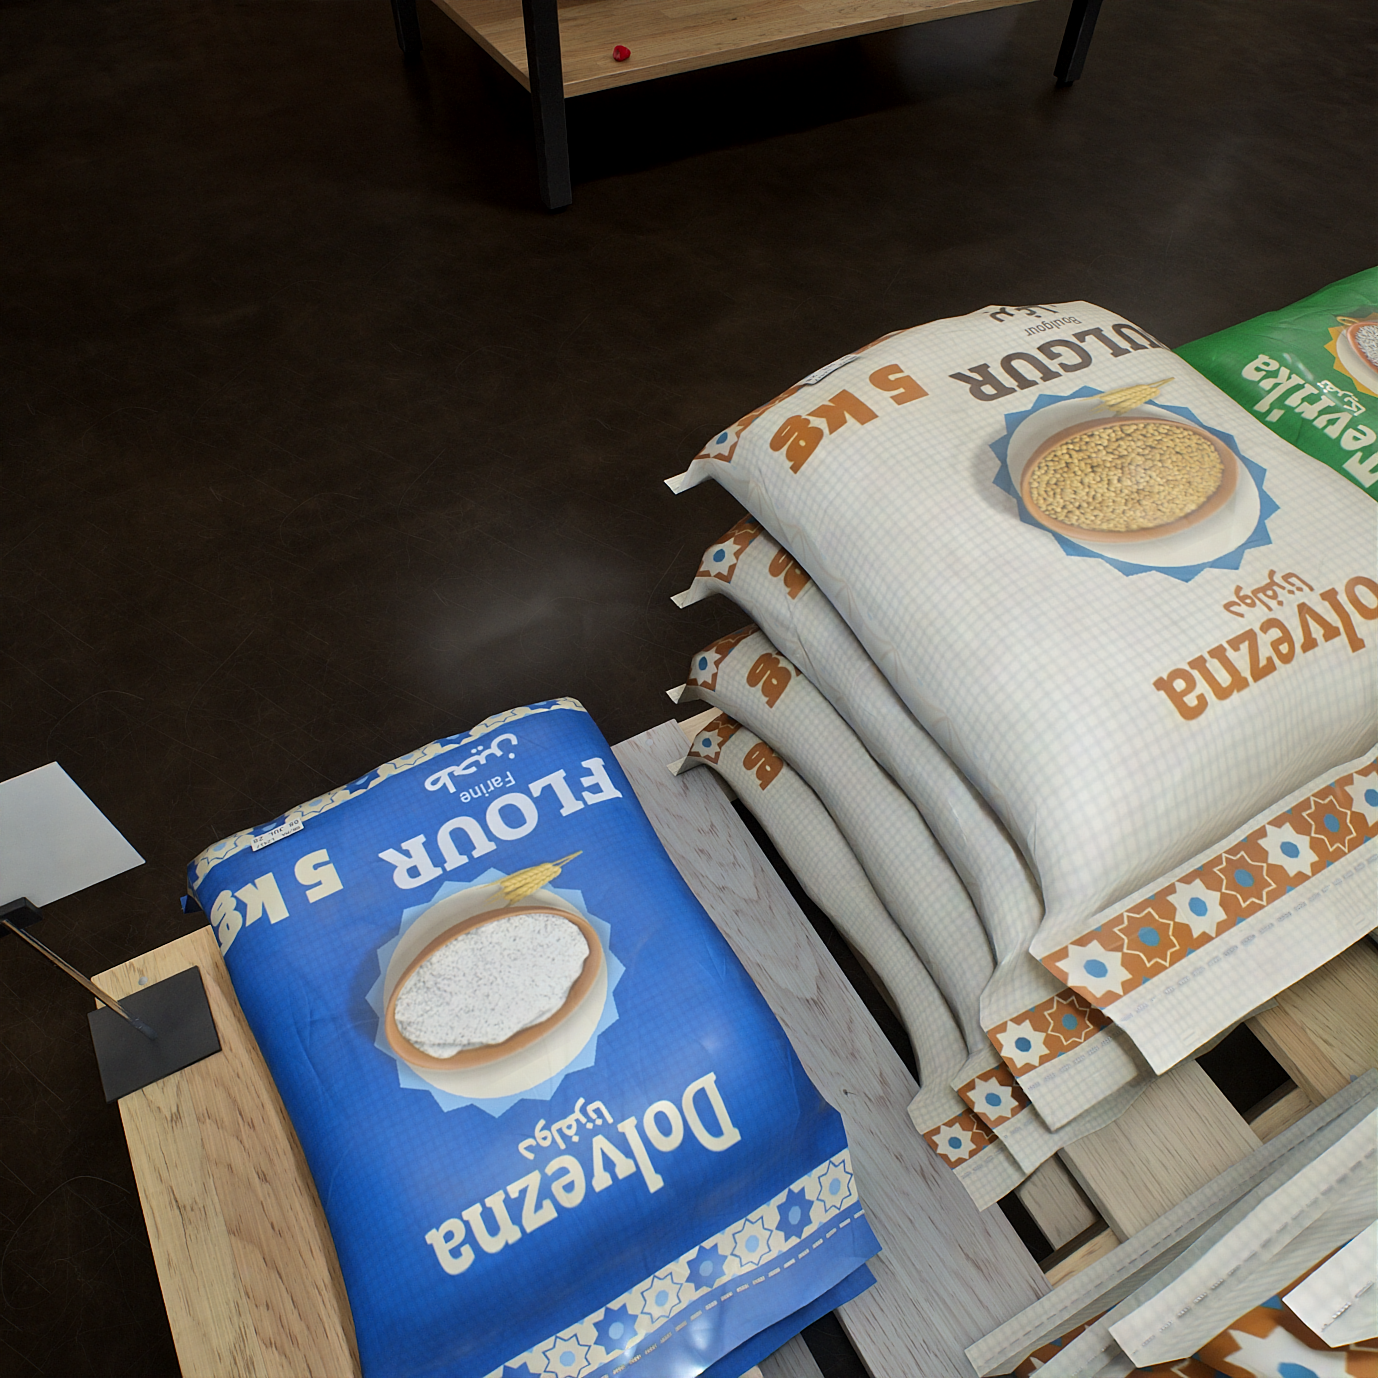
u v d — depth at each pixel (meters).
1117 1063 0.498
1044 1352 0.540
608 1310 0.513
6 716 1.032
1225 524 0.443
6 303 1.483
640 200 1.668
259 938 0.536
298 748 1.013
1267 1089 0.821
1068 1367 0.473
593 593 1.141
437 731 1.027
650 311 1.474
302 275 1.526
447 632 1.105
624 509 1.223
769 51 1.606
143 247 1.575
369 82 1.942
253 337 1.429
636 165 1.741
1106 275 1.553
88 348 1.414
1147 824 0.387
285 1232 0.624
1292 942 0.422
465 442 1.294
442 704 1.047
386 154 1.761
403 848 0.566
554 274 1.531
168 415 1.324
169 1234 0.622
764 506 0.535
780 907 0.762
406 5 1.929
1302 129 1.886
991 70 2.009
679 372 1.387
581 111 1.867
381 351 1.410
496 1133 0.476
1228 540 0.437
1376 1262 0.275
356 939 0.533
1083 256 1.585
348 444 1.291
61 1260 0.735
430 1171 0.466
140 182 1.703
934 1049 0.640
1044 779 0.394
